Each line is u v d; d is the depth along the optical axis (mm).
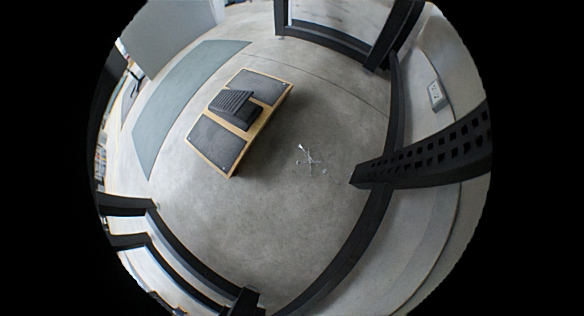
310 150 440
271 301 249
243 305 149
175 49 635
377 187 229
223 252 325
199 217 359
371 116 488
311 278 300
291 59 576
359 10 350
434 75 168
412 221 161
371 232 178
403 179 154
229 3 1263
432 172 93
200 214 363
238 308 125
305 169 422
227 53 605
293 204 390
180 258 204
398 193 266
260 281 291
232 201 386
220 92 383
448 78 106
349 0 313
